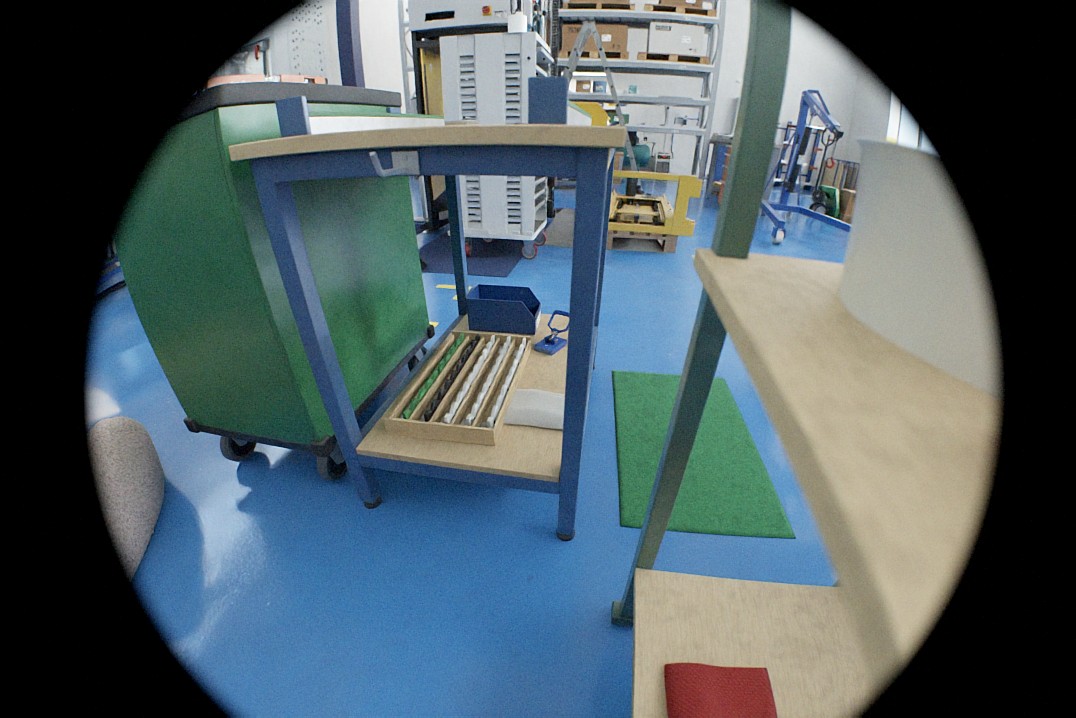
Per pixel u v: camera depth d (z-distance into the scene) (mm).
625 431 1300
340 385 828
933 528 111
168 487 1037
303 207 787
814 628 564
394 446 911
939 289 188
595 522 1003
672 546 945
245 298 737
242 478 1089
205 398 934
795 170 4126
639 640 564
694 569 892
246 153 535
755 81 283
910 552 105
